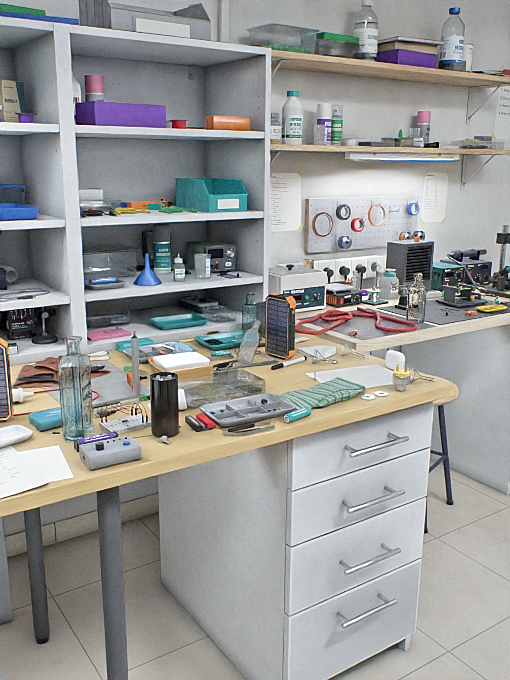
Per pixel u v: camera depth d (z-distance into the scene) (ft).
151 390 4.073
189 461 3.946
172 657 5.766
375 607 5.215
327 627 5.122
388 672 5.620
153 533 7.668
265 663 5.229
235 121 6.334
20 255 6.517
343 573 5.089
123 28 5.699
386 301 8.062
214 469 5.497
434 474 9.176
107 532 3.946
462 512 8.190
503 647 5.921
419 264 8.637
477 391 8.795
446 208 9.822
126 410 4.576
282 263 8.388
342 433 4.756
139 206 6.735
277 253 8.312
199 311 7.139
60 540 7.480
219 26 7.212
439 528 7.829
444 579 6.876
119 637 4.142
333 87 8.239
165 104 7.002
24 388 4.992
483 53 9.552
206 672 5.601
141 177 7.030
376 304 7.954
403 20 8.619
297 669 5.035
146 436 4.151
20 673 5.571
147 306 7.392
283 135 7.562
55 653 5.800
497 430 8.615
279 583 4.893
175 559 6.415
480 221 10.305
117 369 5.443
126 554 7.257
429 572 6.990
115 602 4.072
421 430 5.235
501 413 8.528
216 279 6.570
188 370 5.091
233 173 6.969
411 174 9.284
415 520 5.440
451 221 9.942
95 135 6.076
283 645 4.979
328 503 4.832
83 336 5.837
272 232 8.195
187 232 7.467
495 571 7.018
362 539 5.126
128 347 5.926
